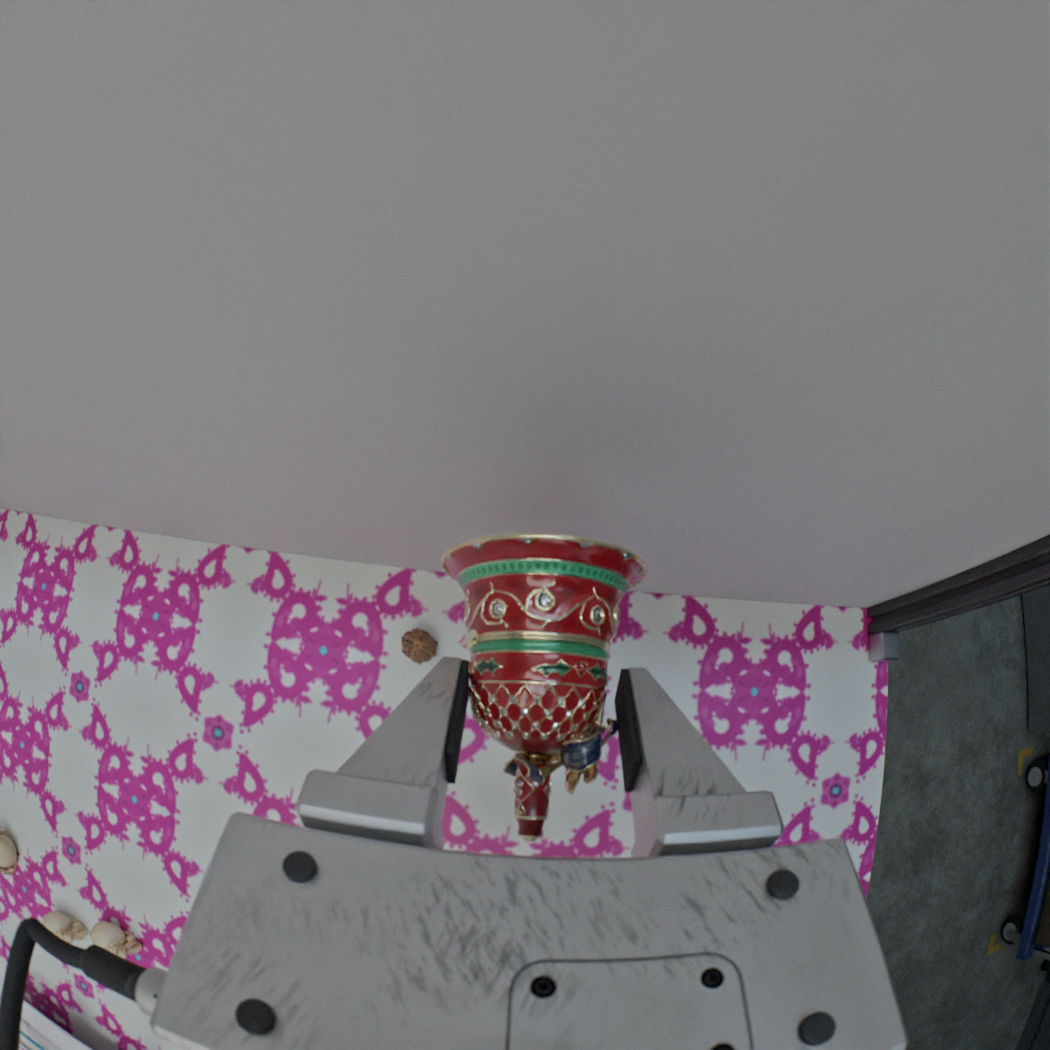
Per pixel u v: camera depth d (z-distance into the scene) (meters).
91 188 0.072
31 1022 0.180
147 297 0.107
